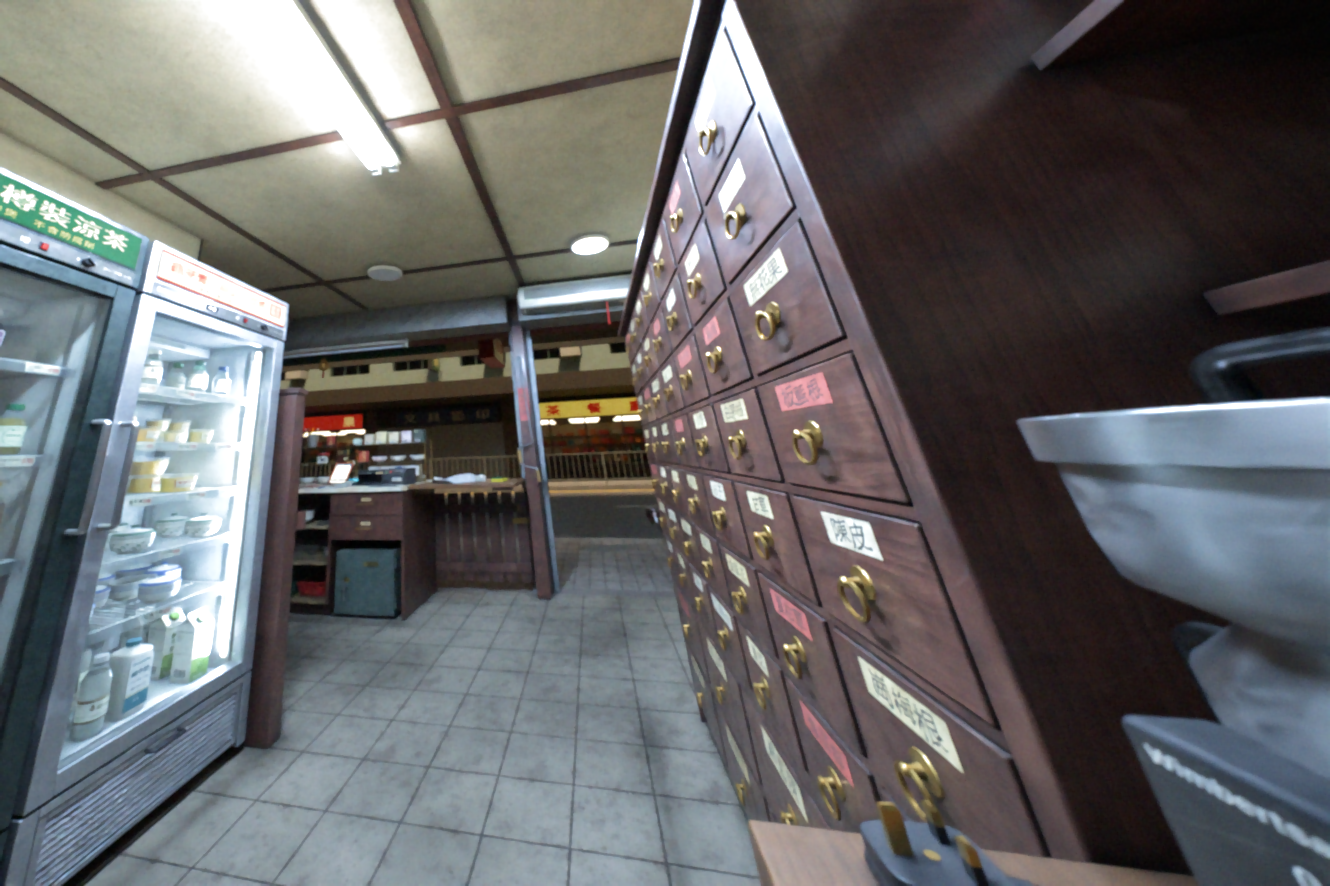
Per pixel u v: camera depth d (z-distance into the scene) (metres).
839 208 0.360
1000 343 0.304
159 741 1.121
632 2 1.149
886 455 0.325
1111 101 0.339
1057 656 0.248
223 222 2.112
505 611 2.472
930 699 0.321
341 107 1.401
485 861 0.964
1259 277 0.283
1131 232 0.307
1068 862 0.219
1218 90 0.324
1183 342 0.281
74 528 1.005
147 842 1.045
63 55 1.237
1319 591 0.113
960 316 0.315
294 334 3.584
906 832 0.209
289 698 1.654
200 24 1.164
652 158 1.775
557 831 1.033
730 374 0.634
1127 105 0.335
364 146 1.580
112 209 1.847
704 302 0.703
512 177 1.863
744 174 0.488
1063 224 0.319
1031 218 0.325
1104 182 0.322
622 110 1.516
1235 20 0.316
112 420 1.126
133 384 1.188
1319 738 0.119
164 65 1.280
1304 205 0.290
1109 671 0.242
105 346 1.132
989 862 0.202
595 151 1.720
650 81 1.400
